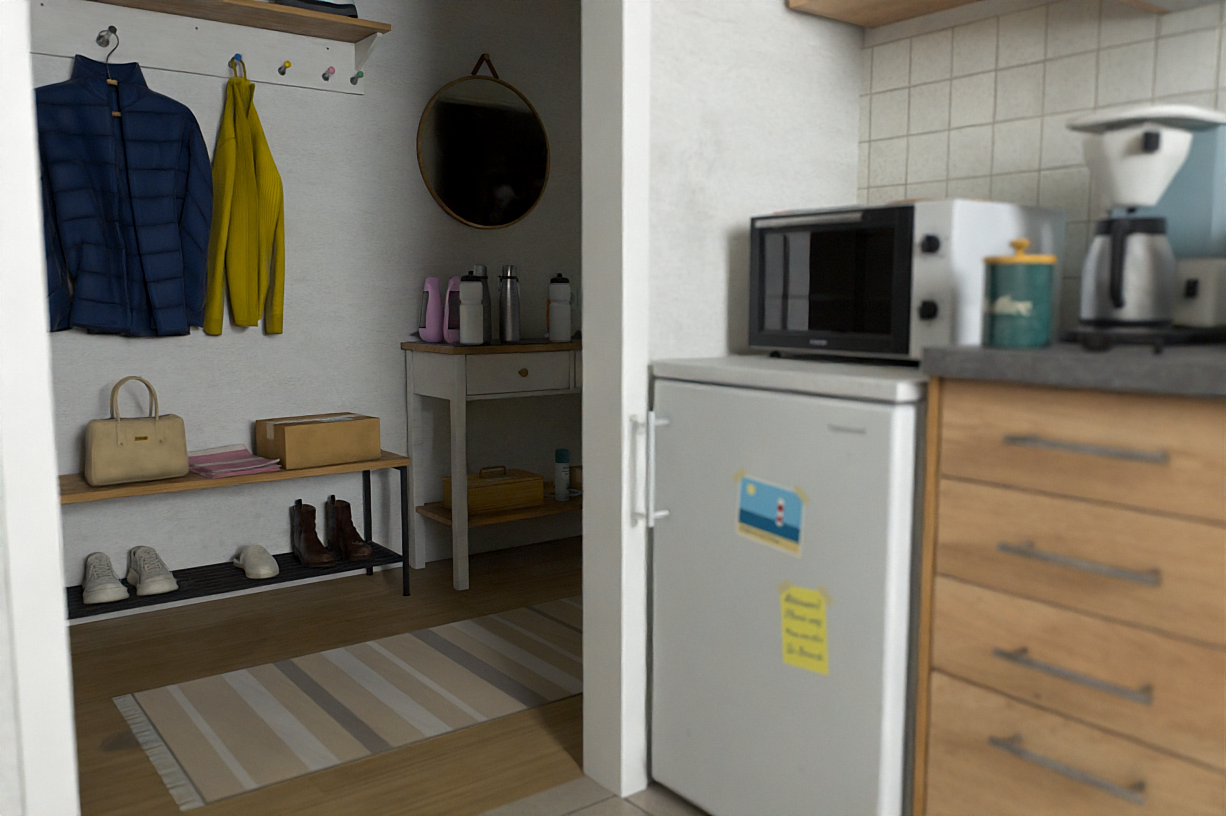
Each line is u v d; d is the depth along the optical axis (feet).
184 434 9.217
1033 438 4.081
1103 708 4.061
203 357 10.081
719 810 5.801
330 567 10.128
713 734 5.797
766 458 5.301
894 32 6.902
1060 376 3.977
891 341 5.389
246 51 9.999
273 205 9.861
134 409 9.735
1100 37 5.758
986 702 4.494
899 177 6.923
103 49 9.231
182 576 9.818
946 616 4.632
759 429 5.327
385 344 11.260
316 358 10.791
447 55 11.392
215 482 9.185
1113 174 4.670
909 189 6.865
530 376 10.999
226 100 9.986
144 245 9.233
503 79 11.857
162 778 6.566
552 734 7.234
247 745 7.014
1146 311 4.636
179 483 8.994
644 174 5.966
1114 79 5.711
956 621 4.591
